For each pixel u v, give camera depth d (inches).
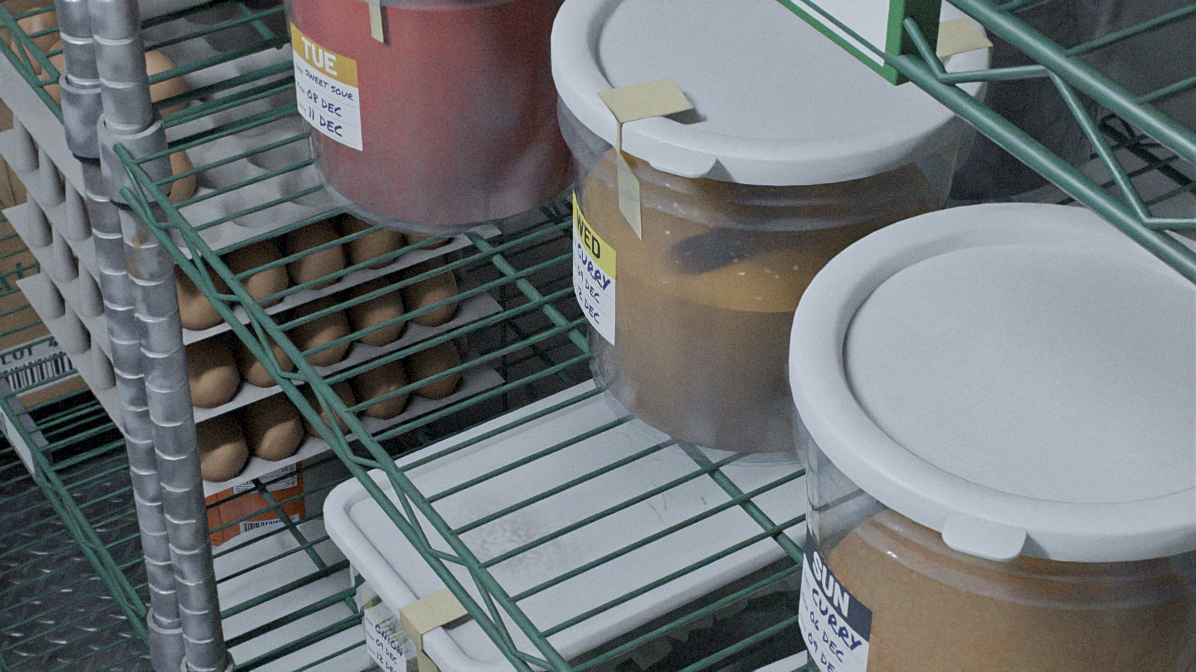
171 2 50.41
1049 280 32.37
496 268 81.54
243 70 63.56
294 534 61.40
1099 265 32.66
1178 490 28.90
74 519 62.54
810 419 29.87
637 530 53.55
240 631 71.33
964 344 31.21
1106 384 30.55
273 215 58.55
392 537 53.31
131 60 45.97
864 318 31.65
